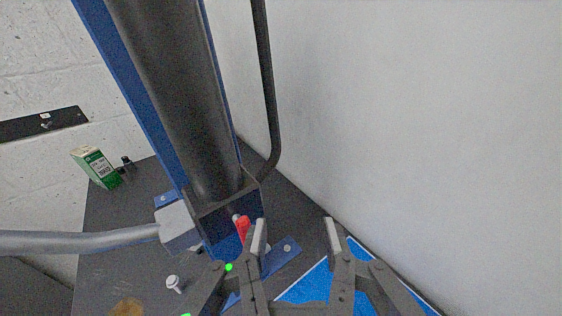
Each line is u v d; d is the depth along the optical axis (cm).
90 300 47.1
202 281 11.8
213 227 21.9
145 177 83.3
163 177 82.5
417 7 25.4
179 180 23.4
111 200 73.6
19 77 65.4
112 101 81.9
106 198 74.6
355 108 39.3
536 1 18.4
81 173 86.9
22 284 80.3
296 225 59.9
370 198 45.8
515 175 24.3
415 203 36.9
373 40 31.4
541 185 22.8
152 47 12.4
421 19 25.6
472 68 23.6
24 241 14.5
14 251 14.2
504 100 22.5
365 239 53.4
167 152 21.1
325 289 45.6
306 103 50.7
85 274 52.1
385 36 29.8
